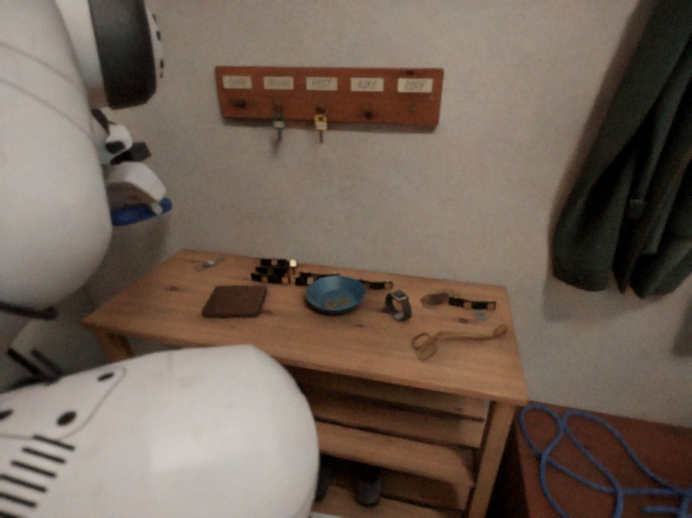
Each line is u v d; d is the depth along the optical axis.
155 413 0.140
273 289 0.830
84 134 0.188
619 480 0.790
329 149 0.806
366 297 0.803
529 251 0.810
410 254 0.878
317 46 0.718
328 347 0.667
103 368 0.165
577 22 0.613
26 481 0.120
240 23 0.730
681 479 0.792
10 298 0.158
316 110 0.756
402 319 0.728
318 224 0.897
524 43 0.642
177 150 0.891
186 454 0.134
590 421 0.916
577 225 0.745
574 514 0.732
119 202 0.796
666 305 0.796
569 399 0.967
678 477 0.795
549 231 0.780
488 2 0.628
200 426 0.141
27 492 0.118
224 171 0.888
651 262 0.661
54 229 0.158
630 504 0.748
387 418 0.836
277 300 0.793
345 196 0.848
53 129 0.167
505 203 0.774
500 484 1.027
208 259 0.950
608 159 0.613
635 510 0.738
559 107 0.674
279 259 0.909
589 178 0.650
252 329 0.710
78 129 0.183
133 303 0.783
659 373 0.874
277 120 0.766
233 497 0.136
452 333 0.655
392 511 0.881
